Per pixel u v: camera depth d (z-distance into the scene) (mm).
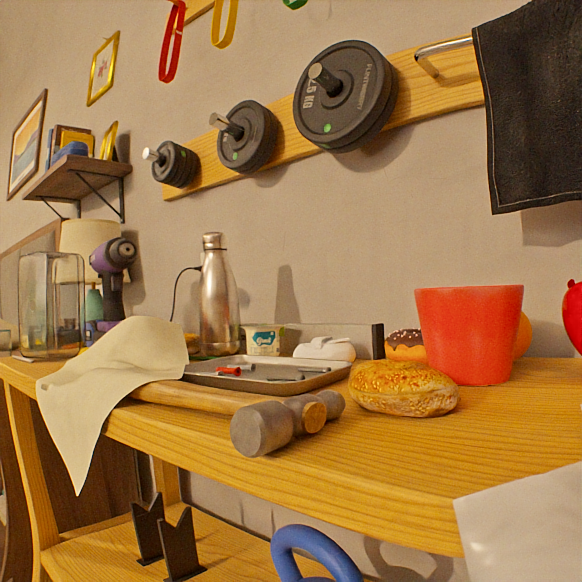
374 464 220
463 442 243
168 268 1060
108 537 813
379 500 195
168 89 1033
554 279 512
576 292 371
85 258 1028
